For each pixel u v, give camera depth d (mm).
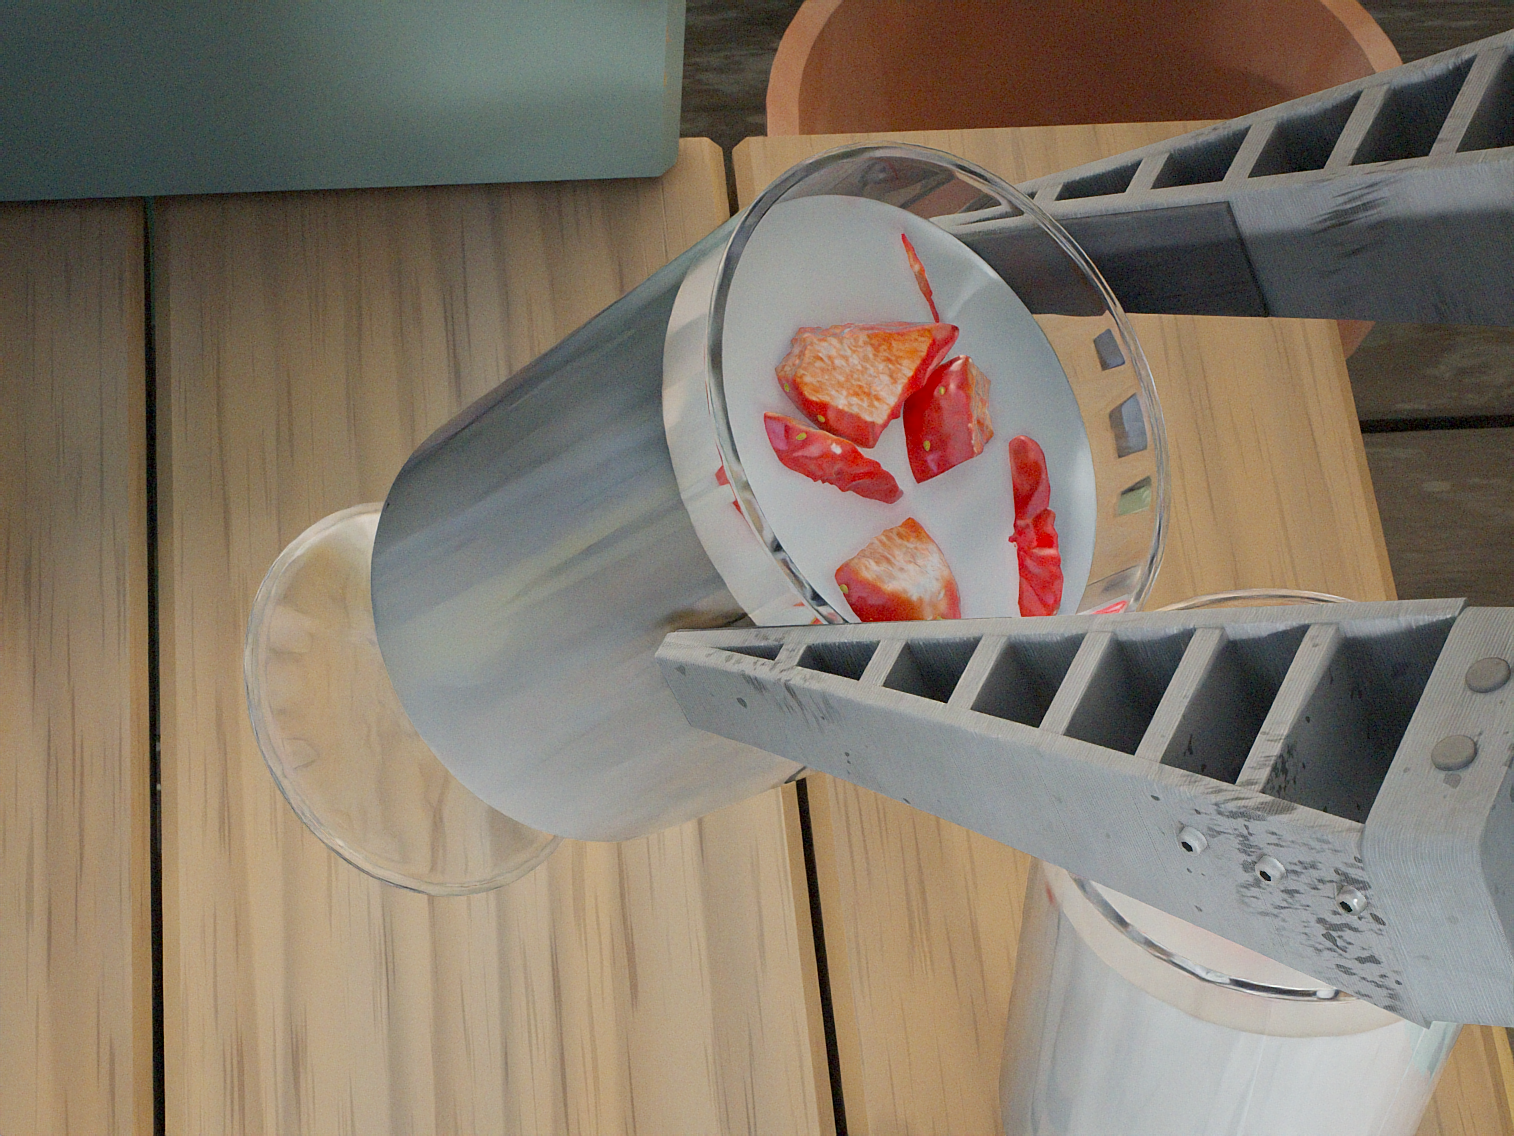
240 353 728
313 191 750
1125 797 407
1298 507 712
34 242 742
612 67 722
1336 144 462
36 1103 643
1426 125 469
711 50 2014
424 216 747
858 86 1706
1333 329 737
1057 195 483
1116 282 483
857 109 1713
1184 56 1732
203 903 664
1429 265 461
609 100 729
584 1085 646
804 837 691
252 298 735
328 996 655
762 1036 652
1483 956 385
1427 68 464
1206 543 708
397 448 717
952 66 1739
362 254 741
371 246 742
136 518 709
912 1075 648
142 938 662
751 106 1993
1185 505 712
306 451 716
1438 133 470
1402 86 466
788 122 1627
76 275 738
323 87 722
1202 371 729
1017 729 417
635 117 733
